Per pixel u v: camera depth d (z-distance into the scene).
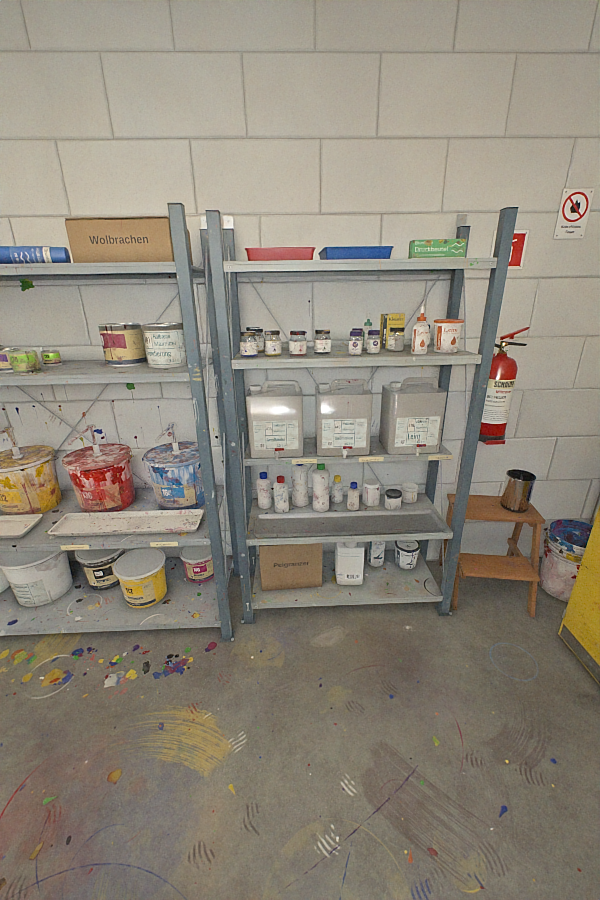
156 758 1.299
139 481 1.975
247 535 1.697
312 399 1.845
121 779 1.244
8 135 1.421
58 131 1.422
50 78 1.365
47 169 1.464
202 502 1.780
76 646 1.726
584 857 1.055
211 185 1.503
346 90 1.408
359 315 1.708
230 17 1.321
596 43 1.384
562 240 1.624
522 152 1.500
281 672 1.591
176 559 2.120
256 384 1.652
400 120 1.447
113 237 1.267
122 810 1.168
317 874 1.032
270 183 1.508
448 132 1.467
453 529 1.694
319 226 1.571
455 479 2.045
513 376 1.673
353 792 1.202
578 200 1.567
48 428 1.850
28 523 1.660
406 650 1.681
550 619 1.829
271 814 1.153
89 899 0.995
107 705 1.472
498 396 1.699
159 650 1.700
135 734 1.372
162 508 1.741
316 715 1.425
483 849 1.073
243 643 1.728
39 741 1.355
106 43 1.335
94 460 1.671
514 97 1.434
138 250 1.282
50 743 1.348
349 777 1.239
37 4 1.291
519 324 1.749
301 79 1.391
